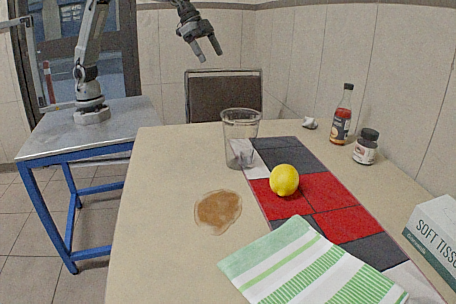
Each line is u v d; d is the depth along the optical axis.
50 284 1.000
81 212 1.490
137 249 0.381
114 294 0.305
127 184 0.536
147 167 0.600
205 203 0.491
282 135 0.787
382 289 0.290
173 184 0.543
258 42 1.704
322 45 0.961
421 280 0.314
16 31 1.350
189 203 0.490
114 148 0.881
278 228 0.408
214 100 1.170
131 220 0.439
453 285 0.286
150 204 0.482
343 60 0.845
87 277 1.078
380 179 0.578
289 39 1.242
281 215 0.465
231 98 1.188
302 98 1.195
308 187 0.545
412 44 0.533
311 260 0.358
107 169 1.957
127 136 0.894
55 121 1.038
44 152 0.773
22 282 0.970
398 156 0.645
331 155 0.681
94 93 0.976
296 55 1.195
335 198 0.510
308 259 0.361
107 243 1.290
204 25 0.713
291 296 0.304
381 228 0.427
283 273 0.340
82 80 0.929
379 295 0.285
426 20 0.468
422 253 0.358
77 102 0.958
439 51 0.456
